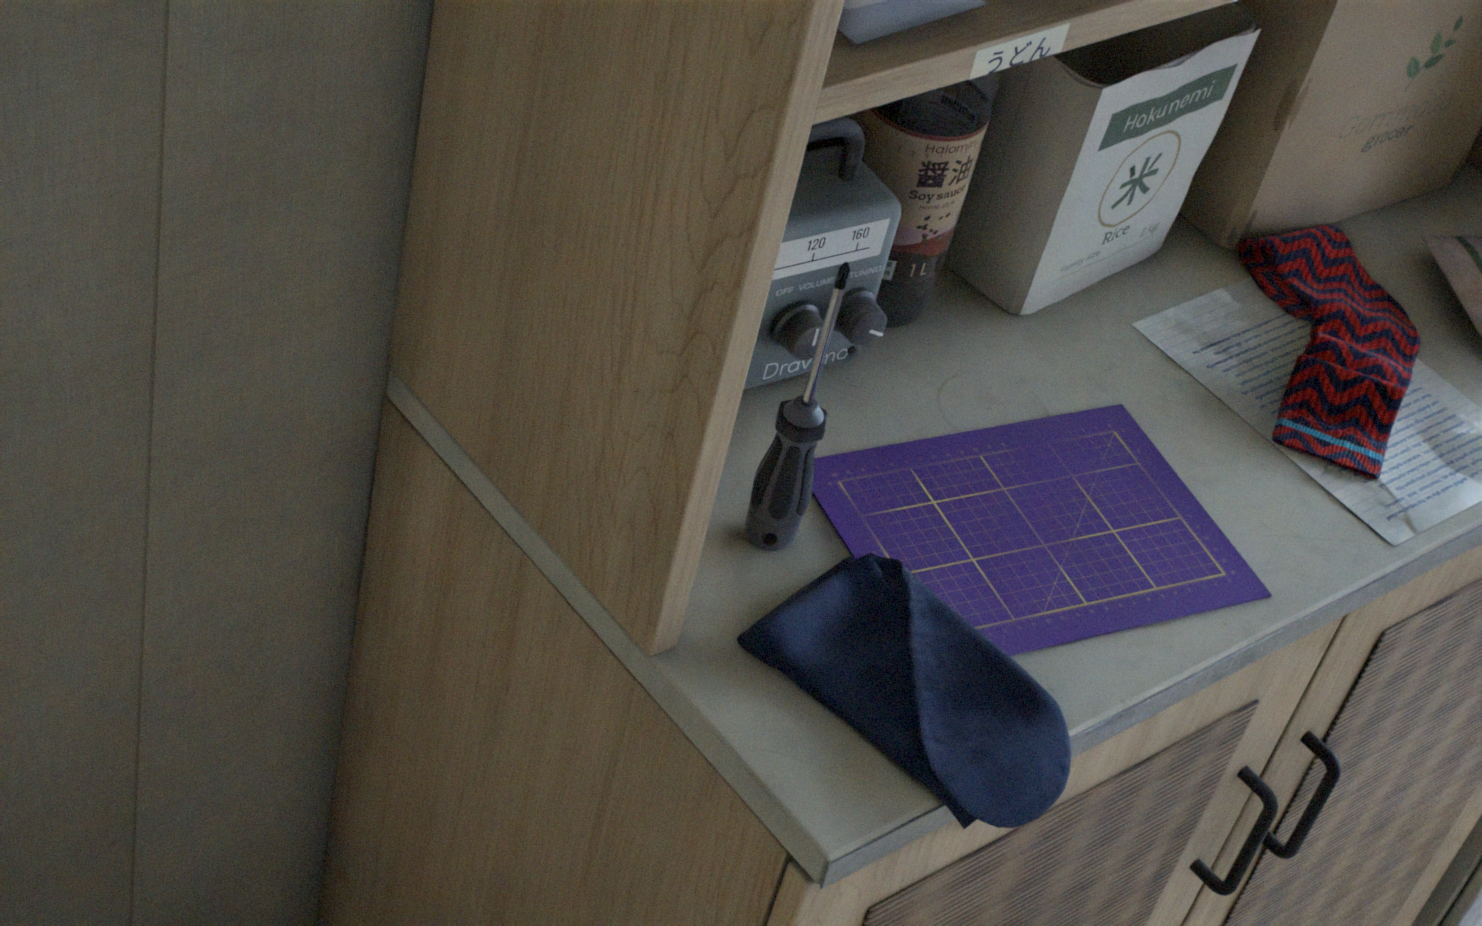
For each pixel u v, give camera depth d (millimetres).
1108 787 1443
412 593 1524
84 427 1332
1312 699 1586
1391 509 1534
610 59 1169
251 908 1764
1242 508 1508
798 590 1367
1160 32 1636
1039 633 1387
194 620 1503
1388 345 1655
